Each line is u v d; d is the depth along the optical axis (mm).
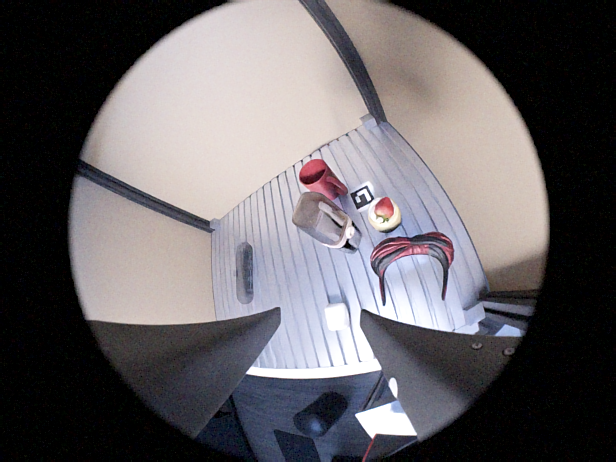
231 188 663
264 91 376
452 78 108
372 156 482
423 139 319
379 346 65
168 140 391
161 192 547
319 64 331
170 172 493
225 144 490
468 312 222
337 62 330
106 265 305
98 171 301
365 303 378
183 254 632
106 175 337
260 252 595
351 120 516
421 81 174
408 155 422
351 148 530
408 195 397
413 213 380
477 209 220
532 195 74
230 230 729
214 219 774
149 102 259
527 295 89
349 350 355
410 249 315
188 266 632
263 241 602
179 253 616
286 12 181
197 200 657
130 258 405
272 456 812
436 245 283
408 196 397
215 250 764
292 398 1092
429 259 332
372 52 226
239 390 1374
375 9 99
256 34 222
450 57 83
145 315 374
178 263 594
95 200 304
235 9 144
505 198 128
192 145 446
